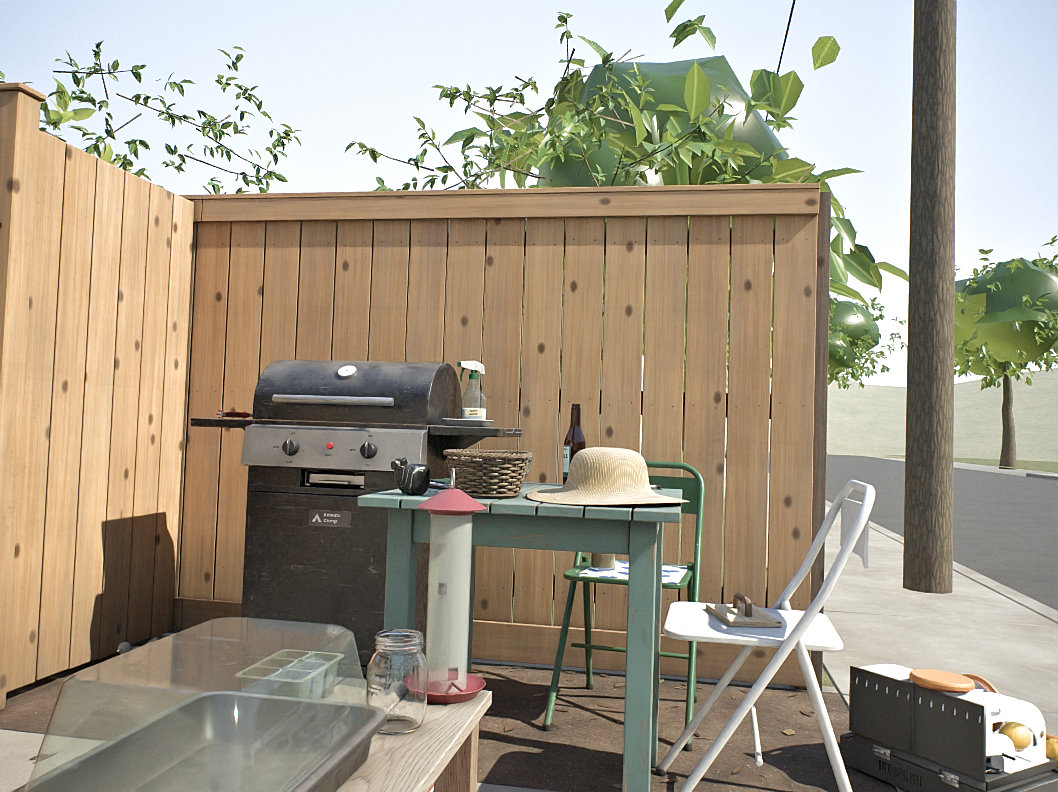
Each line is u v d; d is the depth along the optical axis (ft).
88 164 9.508
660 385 10.380
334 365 9.524
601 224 10.606
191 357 11.535
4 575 8.368
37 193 8.779
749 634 6.148
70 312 9.289
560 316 10.644
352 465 8.858
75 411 9.403
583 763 7.539
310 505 9.029
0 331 8.310
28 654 8.815
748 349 10.211
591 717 8.748
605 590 10.382
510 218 10.821
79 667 9.905
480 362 10.804
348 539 8.934
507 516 6.048
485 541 6.068
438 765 3.593
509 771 7.322
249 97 15.634
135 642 10.536
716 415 10.242
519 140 13.007
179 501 11.466
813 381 10.058
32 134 8.580
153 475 10.808
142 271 10.490
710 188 10.309
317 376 9.352
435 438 9.244
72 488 9.387
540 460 10.603
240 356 11.405
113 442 10.039
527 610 10.543
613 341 10.509
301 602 8.995
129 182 10.206
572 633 10.364
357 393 9.137
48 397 9.001
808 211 10.098
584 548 5.938
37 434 8.862
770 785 7.200
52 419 9.066
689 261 10.388
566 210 10.628
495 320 10.793
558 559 10.504
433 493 6.477
